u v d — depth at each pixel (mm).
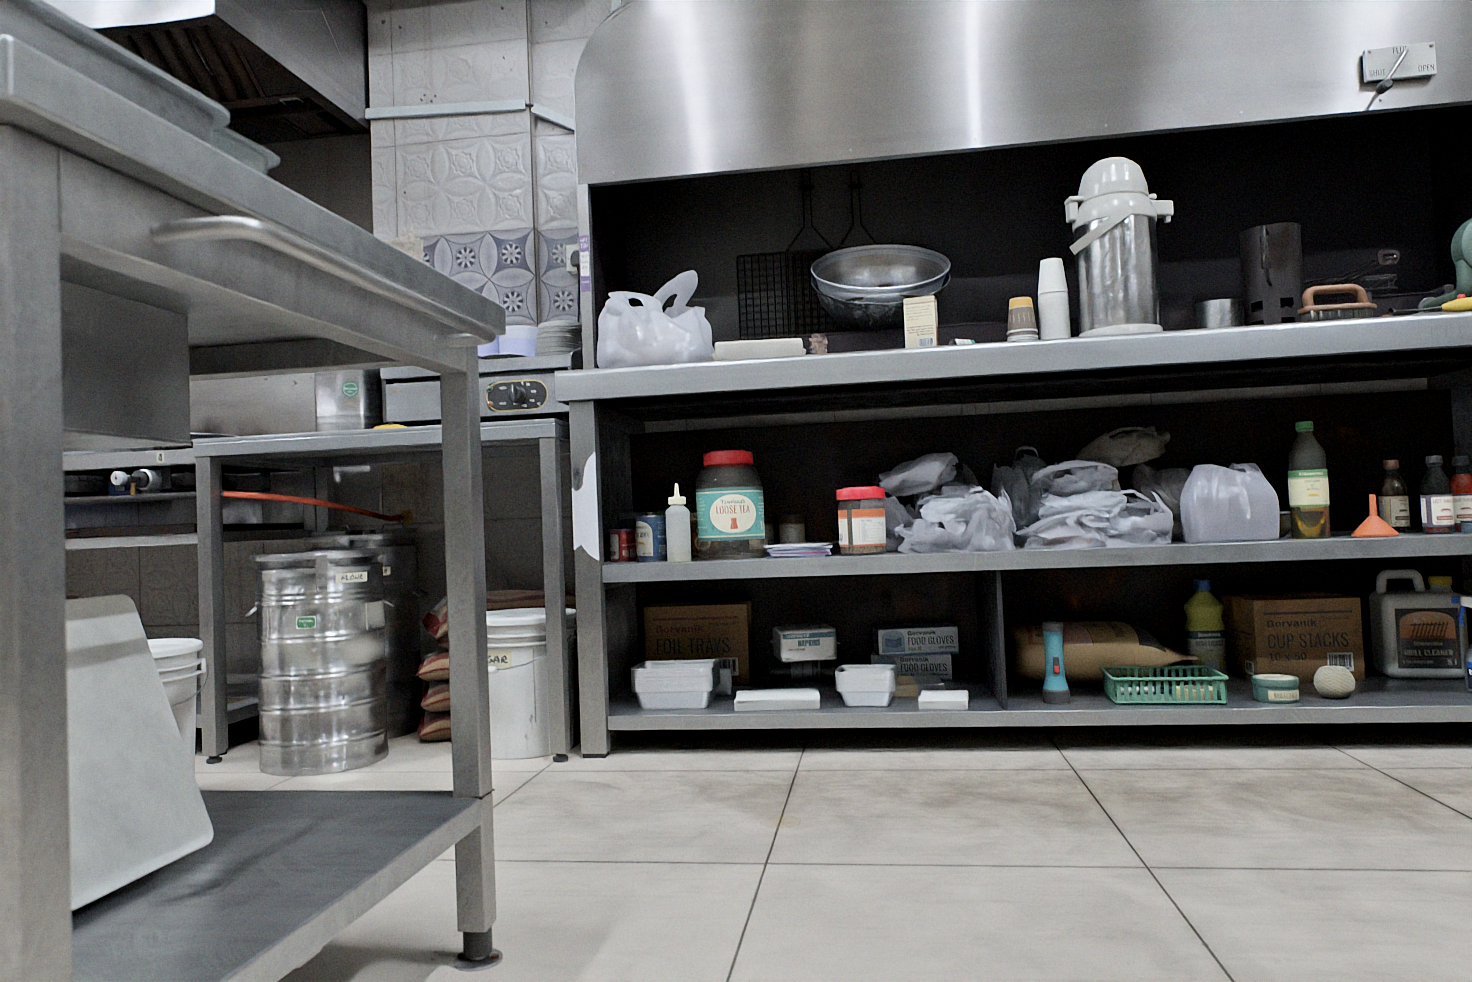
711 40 2577
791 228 2976
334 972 1296
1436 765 2057
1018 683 2657
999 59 2466
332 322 993
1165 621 2770
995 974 1214
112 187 711
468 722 1303
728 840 1764
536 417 2784
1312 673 2498
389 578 2786
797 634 2634
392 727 2768
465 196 3111
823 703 2488
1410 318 2151
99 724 1030
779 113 2543
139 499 2632
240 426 3245
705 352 2479
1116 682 2314
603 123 2614
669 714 2428
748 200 2998
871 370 2321
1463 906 1356
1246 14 2382
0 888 613
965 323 2892
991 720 2301
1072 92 2439
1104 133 2424
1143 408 2795
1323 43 2354
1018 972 1217
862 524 2407
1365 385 2743
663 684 2478
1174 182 2816
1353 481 2708
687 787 2127
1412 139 2726
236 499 3243
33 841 621
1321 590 2712
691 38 2586
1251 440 2750
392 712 2770
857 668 2510
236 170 805
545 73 3125
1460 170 2581
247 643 3223
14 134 631
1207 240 2798
